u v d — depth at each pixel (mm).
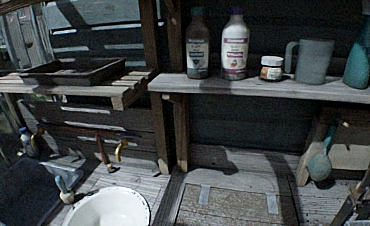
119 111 810
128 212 810
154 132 826
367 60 407
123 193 812
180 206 699
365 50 402
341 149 609
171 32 582
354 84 448
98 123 870
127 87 481
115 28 706
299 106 685
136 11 659
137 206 772
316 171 606
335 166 645
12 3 497
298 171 750
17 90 536
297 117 706
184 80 545
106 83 519
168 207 697
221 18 617
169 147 868
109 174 911
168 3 508
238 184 778
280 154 759
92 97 883
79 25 730
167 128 816
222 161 843
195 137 865
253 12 581
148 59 650
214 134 826
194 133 847
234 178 808
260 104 717
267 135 770
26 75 534
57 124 944
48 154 1056
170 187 780
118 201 819
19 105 954
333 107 555
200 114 803
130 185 847
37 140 1056
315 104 667
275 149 792
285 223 610
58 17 732
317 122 601
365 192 440
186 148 785
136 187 836
